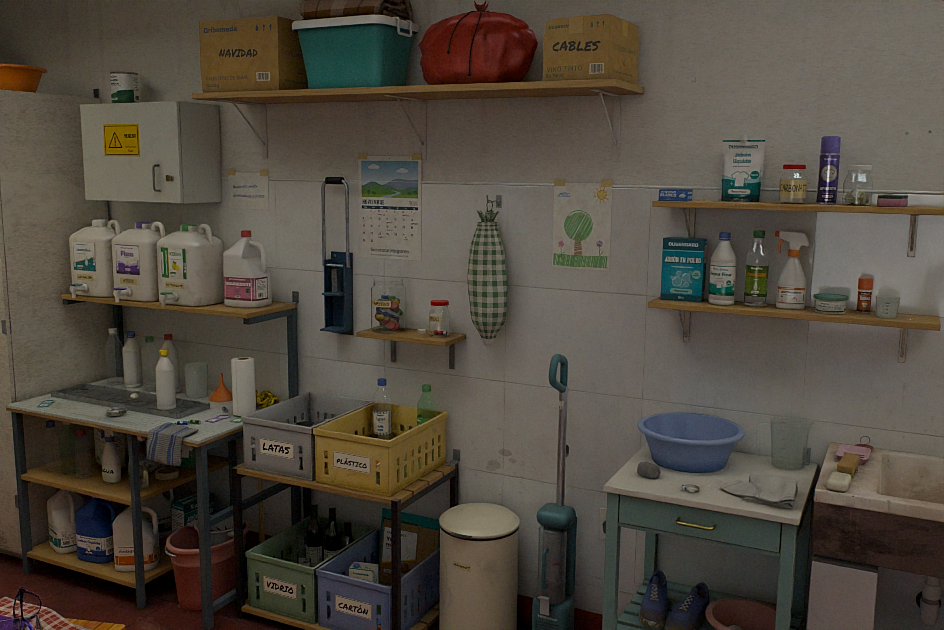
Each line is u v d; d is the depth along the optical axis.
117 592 3.616
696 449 2.692
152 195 3.619
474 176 3.243
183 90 3.787
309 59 3.175
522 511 3.344
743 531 2.468
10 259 3.633
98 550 3.637
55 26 4.066
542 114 3.095
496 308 3.137
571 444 3.217
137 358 3.918
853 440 2.789
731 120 2.821
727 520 2.483
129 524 3.547
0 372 3.699
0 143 3.552
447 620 3.175
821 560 2.478
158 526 3.882
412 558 3.510
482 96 3.094
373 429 3.441
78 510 3.658
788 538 2.416
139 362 3.931
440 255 3.345
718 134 2.844
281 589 3.328
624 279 3.043
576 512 3.246
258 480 3.763
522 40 2.902
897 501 2.312
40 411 3.547
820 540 2.465
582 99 3.025
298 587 3.291
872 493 2.368
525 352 3.246
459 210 3.283
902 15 2.572
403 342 3.472
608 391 3.126
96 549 3.637
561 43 2.736
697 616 2.766
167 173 3.567
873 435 2.761
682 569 3.098
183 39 3.749
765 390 2.887
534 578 3.362
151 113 3.560
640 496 2.574
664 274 2.878
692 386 2.991
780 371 2.857
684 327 2.922
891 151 2.633
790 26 2.707
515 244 3.203
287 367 3.743
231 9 3.617
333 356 3.630
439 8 3.211
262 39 3.220
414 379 3.473
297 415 3.588
